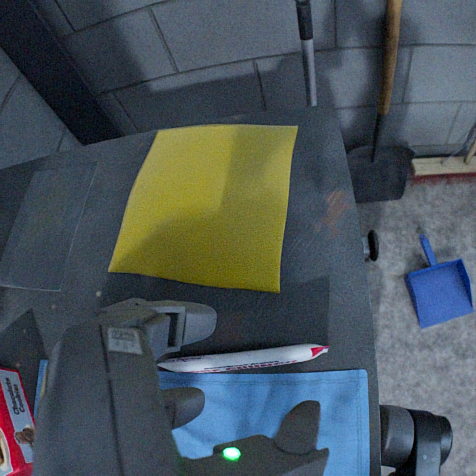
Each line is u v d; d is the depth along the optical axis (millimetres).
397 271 1156
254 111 1021
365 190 1258
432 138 1062
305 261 326
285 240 341
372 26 712
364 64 824
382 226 1247
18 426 281
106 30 747
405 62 797
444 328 1020
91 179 451
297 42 783
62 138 900
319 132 393
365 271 306
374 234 1122
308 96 615
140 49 810
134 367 93
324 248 327
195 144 428
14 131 711
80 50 797
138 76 895
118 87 929
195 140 431
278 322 306
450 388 926
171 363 269
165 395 180
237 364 259
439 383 945
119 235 391
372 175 1196
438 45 726
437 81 836
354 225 330
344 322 291
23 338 365
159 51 818
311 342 290
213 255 350
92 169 460
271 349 257
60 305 372
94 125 917
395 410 419
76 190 449
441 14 641
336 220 337
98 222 414
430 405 922
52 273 394
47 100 815
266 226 350
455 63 766
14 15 568
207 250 354
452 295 1057
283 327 303
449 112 939
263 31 759
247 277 330
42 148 815
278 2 682
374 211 1284
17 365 349
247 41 789
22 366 347
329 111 405
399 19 650
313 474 95
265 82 913
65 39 759
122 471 61
